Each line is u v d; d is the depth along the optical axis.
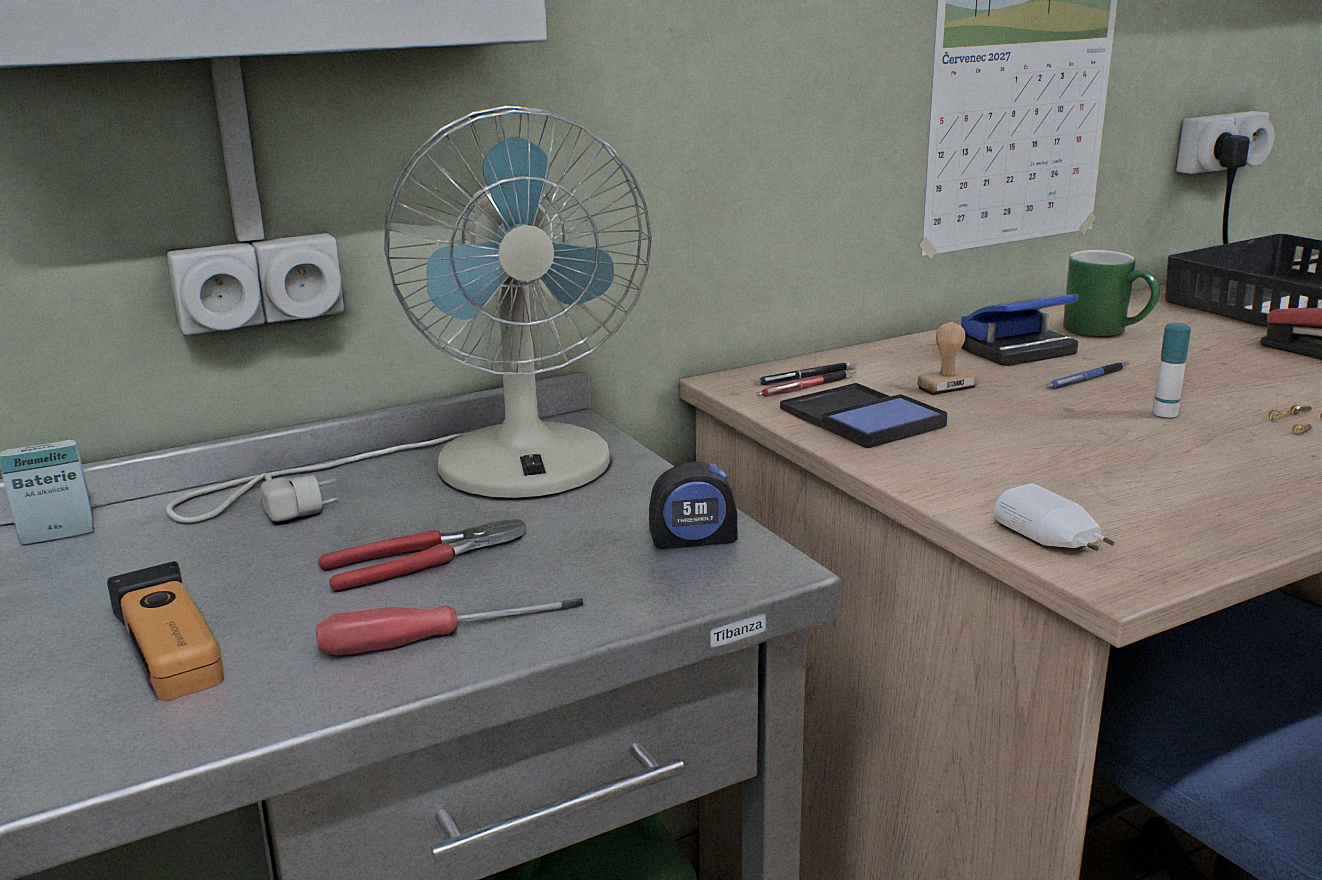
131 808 0.738
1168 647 1.372
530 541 1.040
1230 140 1.651
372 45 0.985
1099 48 1.570
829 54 1.376
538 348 1.314
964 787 1.094
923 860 1.174
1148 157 1.677
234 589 0.970
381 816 0.857
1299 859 1.066
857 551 1.173
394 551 1.014
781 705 1.016
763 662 0.999
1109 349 1.482
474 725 0.841
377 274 1.203
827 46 1.372
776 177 1.393
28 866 0.718
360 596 0.954
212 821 1.303
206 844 1.308
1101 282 1.499
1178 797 1.151
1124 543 0.991
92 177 1.054
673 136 1.313
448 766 0.872
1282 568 0.957
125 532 1.074
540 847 0.937
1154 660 1.342
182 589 0.905
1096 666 0.930
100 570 1.006
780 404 1.304
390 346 1.233
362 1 0.970
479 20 1.020
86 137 1.042
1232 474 1.118
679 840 1.646
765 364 1.454
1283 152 1.812
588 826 0.954
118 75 1.039
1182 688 1.285
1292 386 1.341
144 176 1.073
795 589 0.952
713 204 1.364
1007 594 0.994
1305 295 1.498
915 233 1.519
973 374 1.351
